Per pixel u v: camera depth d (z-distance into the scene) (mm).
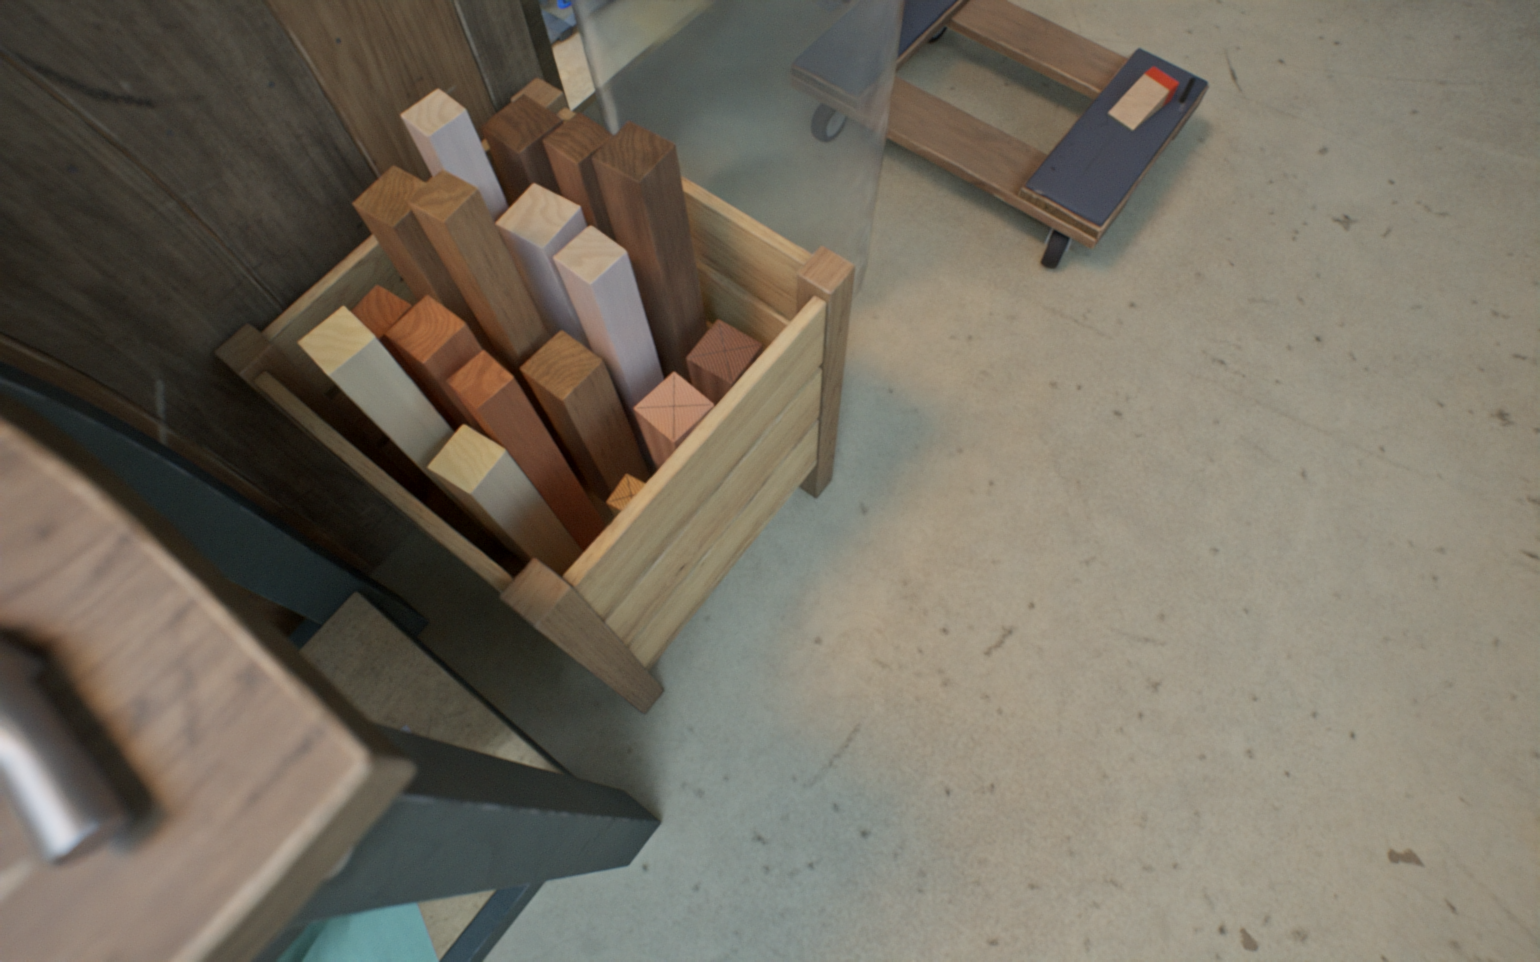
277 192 707
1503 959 971
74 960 219
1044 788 1038
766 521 1037
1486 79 1534
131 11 568
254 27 619
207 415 775
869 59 1343
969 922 977
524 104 765
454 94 805
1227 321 1321
